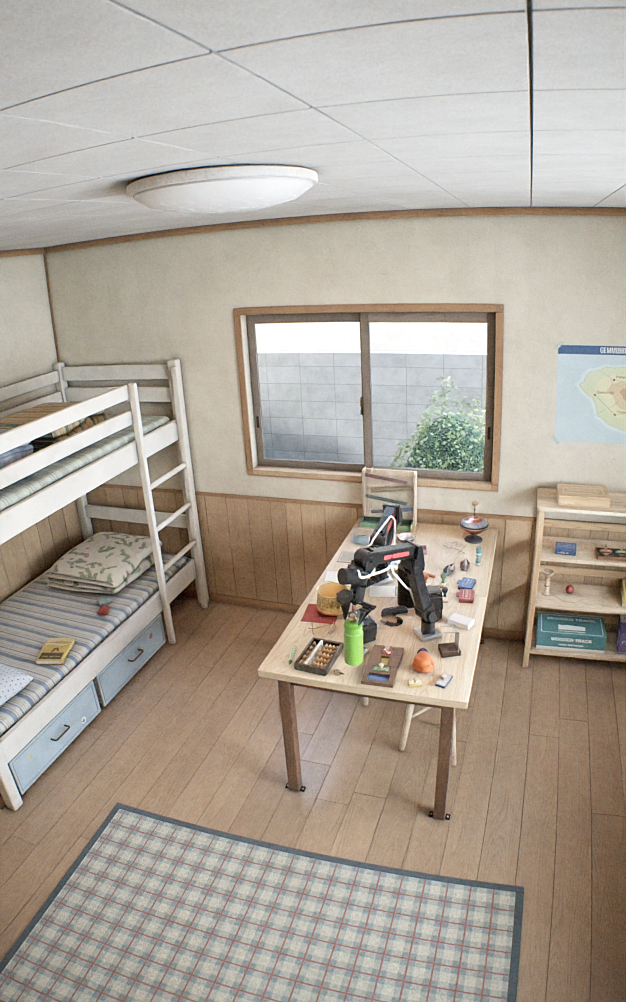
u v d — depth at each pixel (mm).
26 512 2739
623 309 2962
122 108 746
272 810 2676
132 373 3993
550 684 3358
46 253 3967
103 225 2734
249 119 889
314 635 2705
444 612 2807
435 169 1563
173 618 4283
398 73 673
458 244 3133
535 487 3438
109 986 1863
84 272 3920
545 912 2060
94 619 3528
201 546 4322
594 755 2808
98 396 3185
